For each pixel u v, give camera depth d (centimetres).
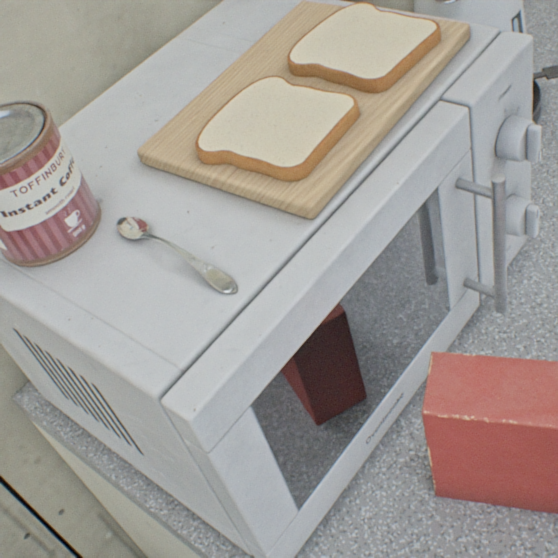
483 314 79.9
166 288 54.5
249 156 58.3
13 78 74.2
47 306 56.1
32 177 54.5
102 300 55.2
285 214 57.1
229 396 48.8
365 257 56.4
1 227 56.8
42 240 57.8
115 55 82.5
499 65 64.2
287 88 63.7
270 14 79.6
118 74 83.7
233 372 48.3
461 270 71.8
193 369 49.0
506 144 67.1
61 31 76.5
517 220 73.2
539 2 119.1
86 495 103.5
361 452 68.2
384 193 56.4
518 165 73.9
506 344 76.6
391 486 69.0
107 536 110.1
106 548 110.9
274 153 57.8
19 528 95.7
